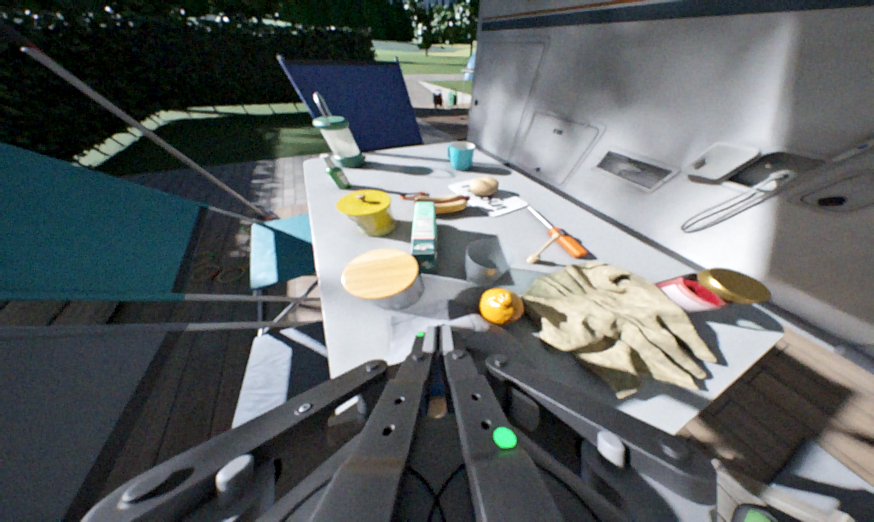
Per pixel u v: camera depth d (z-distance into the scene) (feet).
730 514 1.612
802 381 2.594
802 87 2.411
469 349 0.845
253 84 10.451
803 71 2.365
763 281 3.388
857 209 2.451
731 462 2.062
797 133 2.564
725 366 0.851
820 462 2.061
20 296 1.005
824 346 3.149
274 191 5.650
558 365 0.840
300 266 2.142
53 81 6.072
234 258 3.866
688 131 3.344
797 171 2.843
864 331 2.794
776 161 2.910
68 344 0.981
